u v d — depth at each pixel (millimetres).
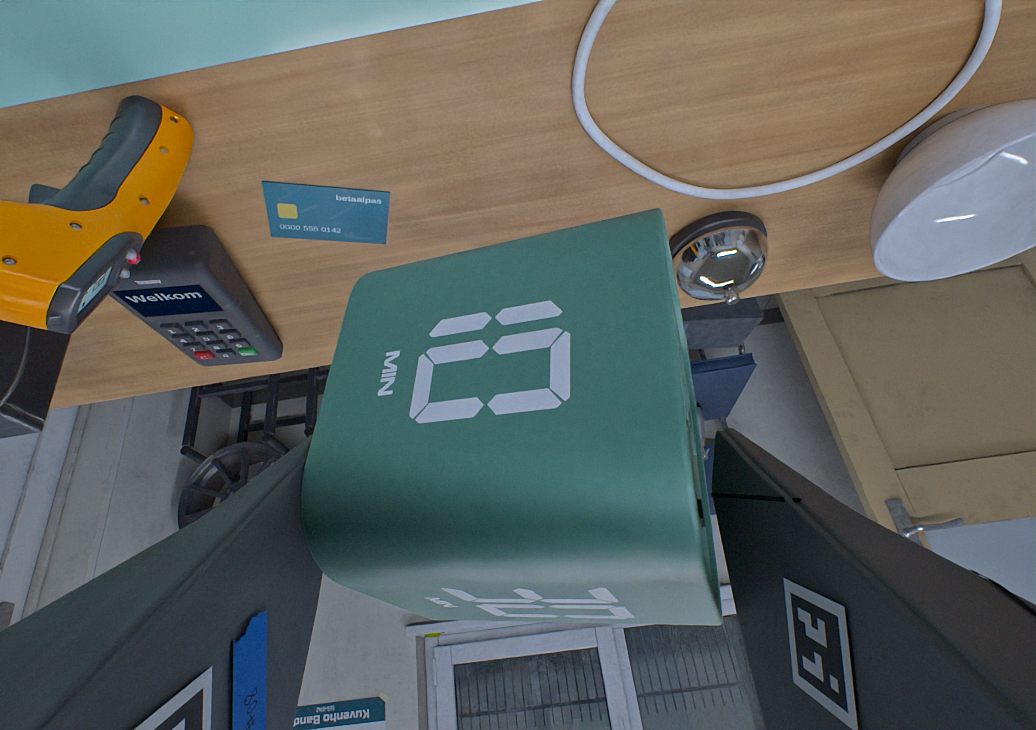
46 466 1740
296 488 83
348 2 292
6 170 359
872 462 1642
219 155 366
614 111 368
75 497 1752
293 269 468
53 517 1717
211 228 409
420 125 362
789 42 339
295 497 83
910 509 1570
